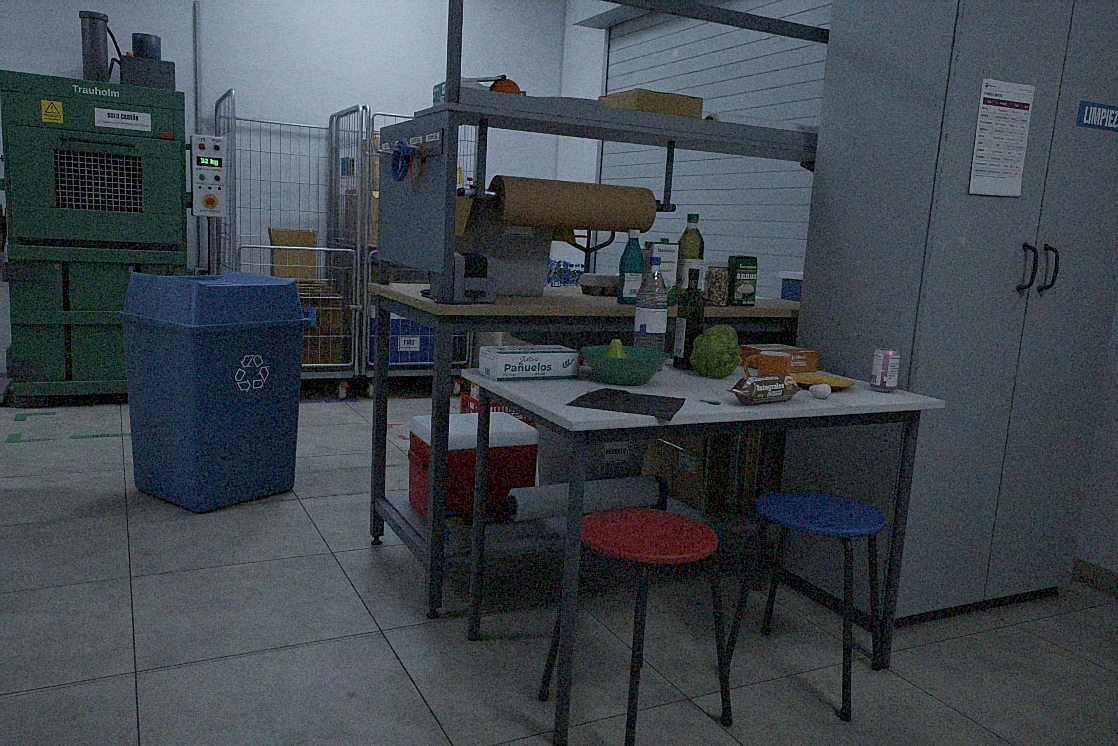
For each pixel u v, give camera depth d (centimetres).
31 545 283.8
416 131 246.6
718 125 260.6
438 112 229.9
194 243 551.2
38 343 460.9
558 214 249.5
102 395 505.6
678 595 272.7
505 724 197.3
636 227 264.0
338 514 328.1
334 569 277.3
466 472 270.4
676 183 498.5
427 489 274.0
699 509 302.0
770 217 428.2
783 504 222.9
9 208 447.7
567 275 555.1
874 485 251.9
